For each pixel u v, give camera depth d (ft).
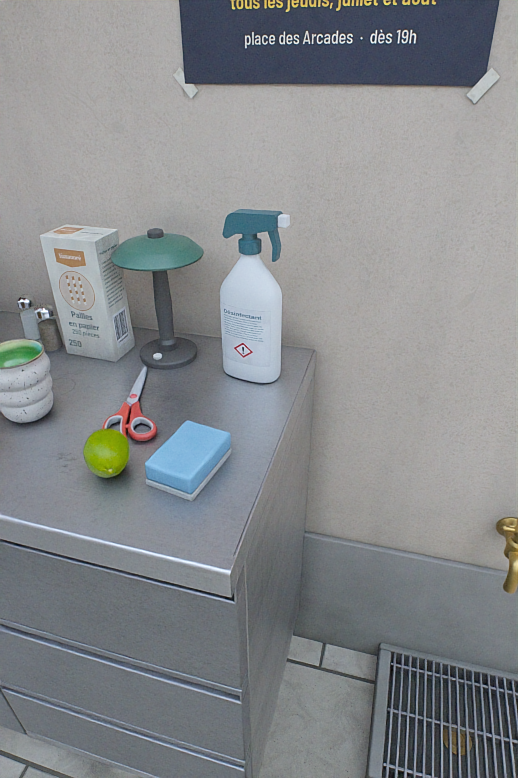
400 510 3.535
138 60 2.461
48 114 2.725
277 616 3.071
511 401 2.879
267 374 2.679
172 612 2.083
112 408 2.537
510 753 3.595
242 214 2.321
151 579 2.017
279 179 2.584
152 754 3.024
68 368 2.871
